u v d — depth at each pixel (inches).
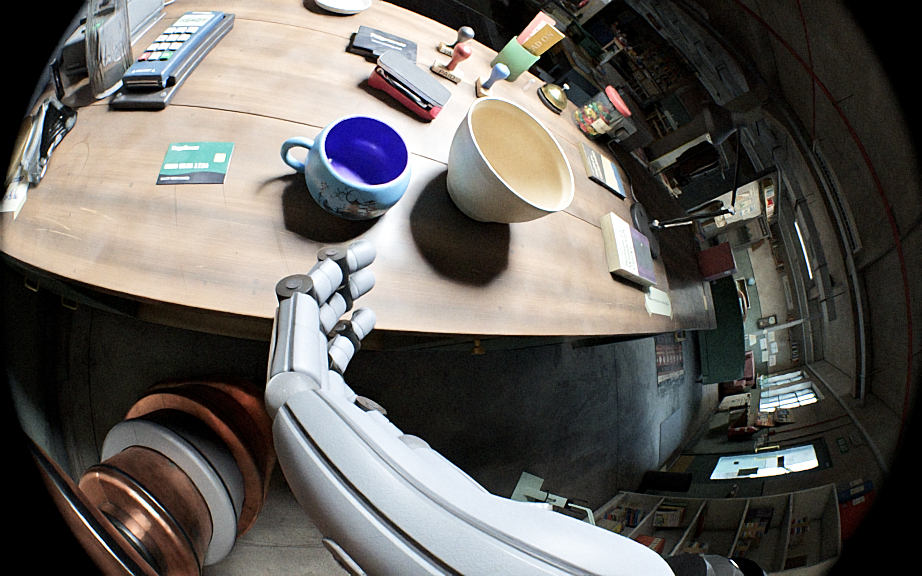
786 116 77.20
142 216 6.04
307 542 27.84
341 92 12.43
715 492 56.81
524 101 22.29
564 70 64.99
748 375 169.54
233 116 8.93
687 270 38.73
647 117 277.44
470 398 52.02
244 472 16.01
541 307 15.92
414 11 79.99
